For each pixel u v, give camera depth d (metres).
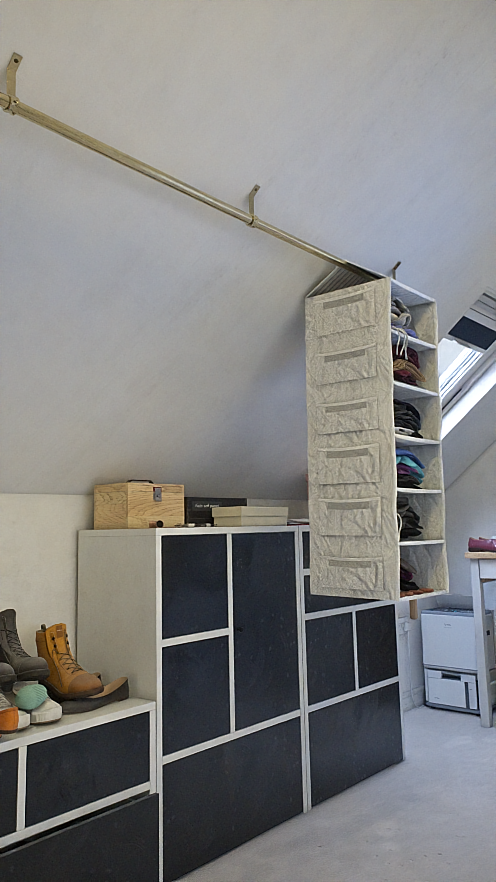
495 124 2.207
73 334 1.926
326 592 2.168
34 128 1.475
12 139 1.468
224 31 1.539
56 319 1.860
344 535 2.140
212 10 1.493
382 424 2.085
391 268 2.460
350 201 2.115
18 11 1.311
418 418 2.264
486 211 2.510
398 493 2.237
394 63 1.837
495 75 2.057
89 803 1.912
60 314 1.855
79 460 2.328
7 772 1.744
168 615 2.181
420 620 4.189
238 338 2.301
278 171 1.890
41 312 1.819
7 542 2.244
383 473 2.071
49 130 1.432
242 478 2.975
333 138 1.908
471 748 3.279
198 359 2.272
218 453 2.737
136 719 2.051
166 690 2.147
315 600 2.754
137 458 2.486
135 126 1.587
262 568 2.536
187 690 2.210
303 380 2.679
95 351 2.014
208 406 2.483
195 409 2.456
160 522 2.247
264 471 3.030
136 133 1.601
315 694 2.696
